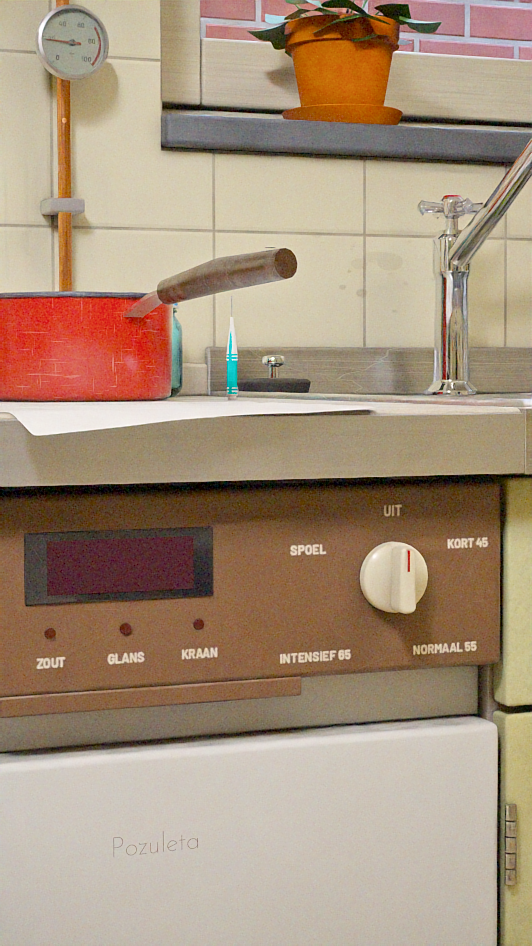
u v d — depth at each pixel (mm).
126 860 990
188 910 1005
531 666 1078
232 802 1011
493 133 1664
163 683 991
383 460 1008
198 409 990
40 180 1527
